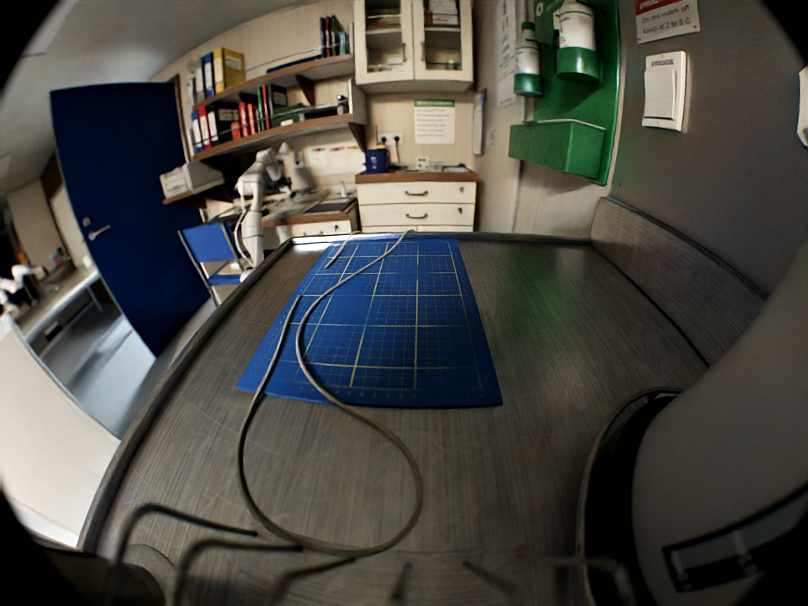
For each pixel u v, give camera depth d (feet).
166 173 3.607
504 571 0.218
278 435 0.452
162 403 0.452
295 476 0.377
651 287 0.809
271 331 0.733
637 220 0.872
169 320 4.387
